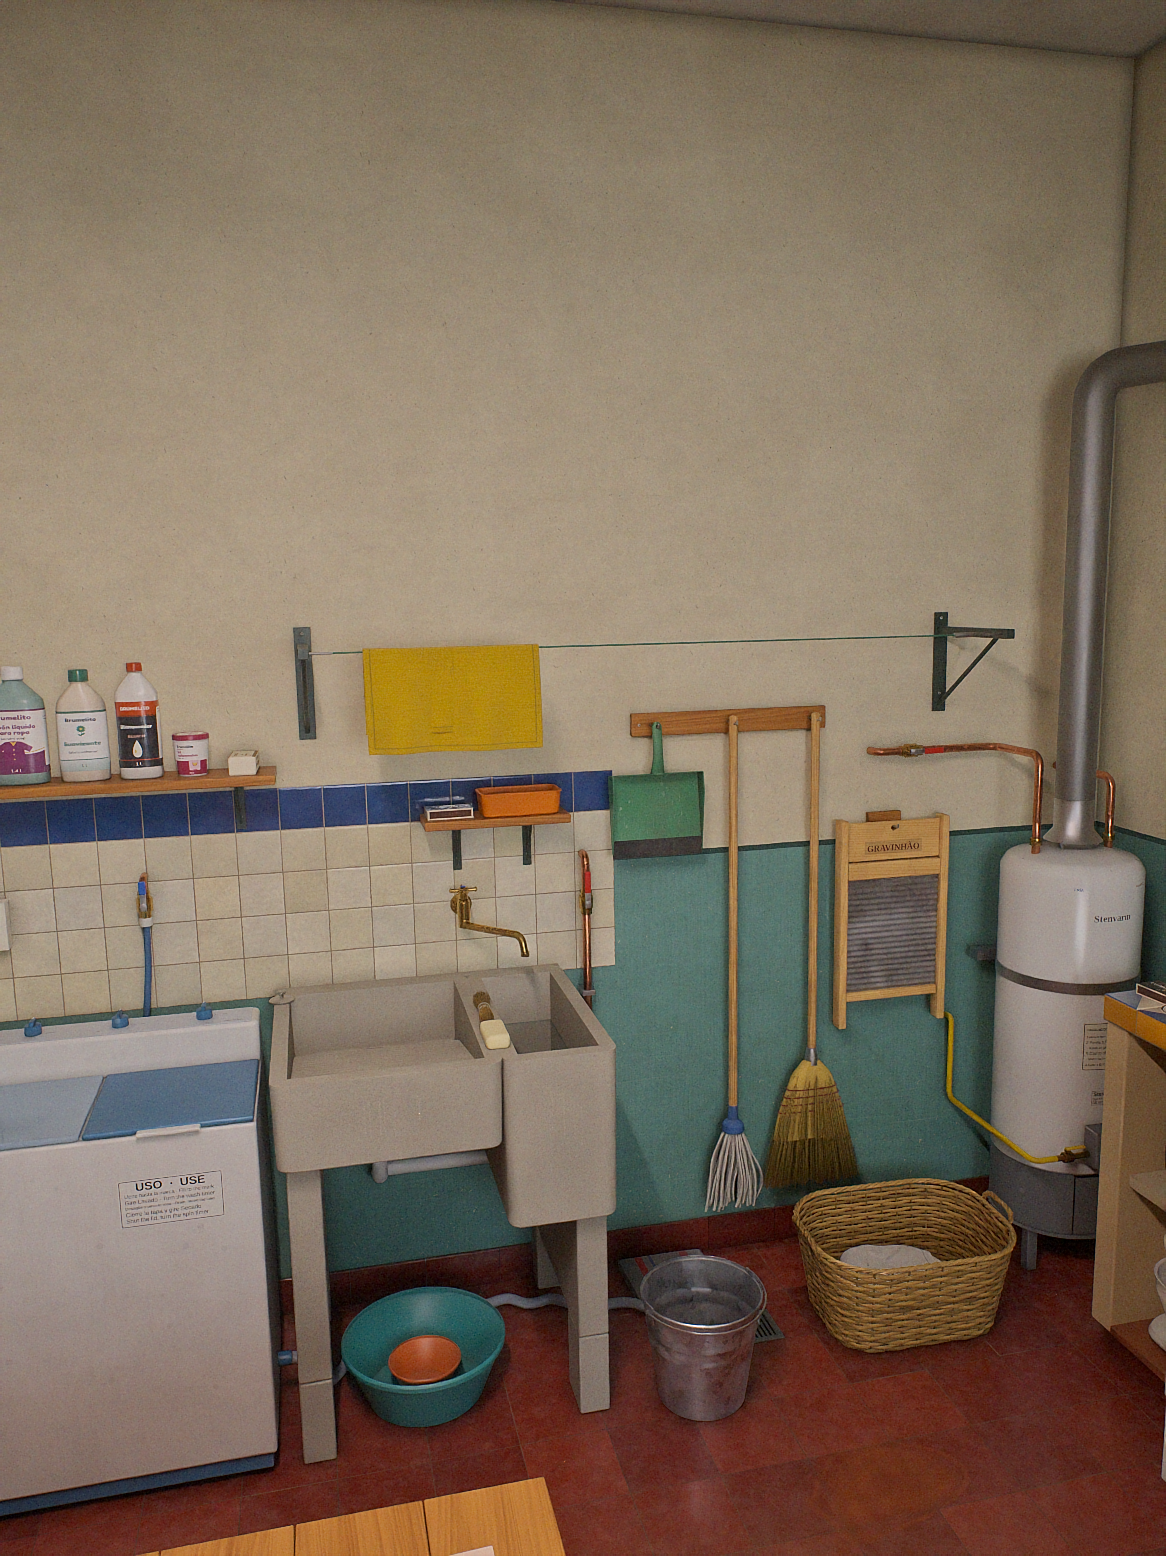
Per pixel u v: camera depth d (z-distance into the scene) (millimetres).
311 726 2833
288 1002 2798
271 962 2898
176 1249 2346
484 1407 2677
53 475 2623
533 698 2632
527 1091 2446
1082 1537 2279
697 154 2848
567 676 2966
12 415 2586
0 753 2569
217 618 2749
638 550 2961
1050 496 3207
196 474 2692
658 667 3019
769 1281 3145
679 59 2805
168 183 2590
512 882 3012
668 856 3103
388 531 2811
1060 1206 3093
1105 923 2958
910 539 3129
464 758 2936
